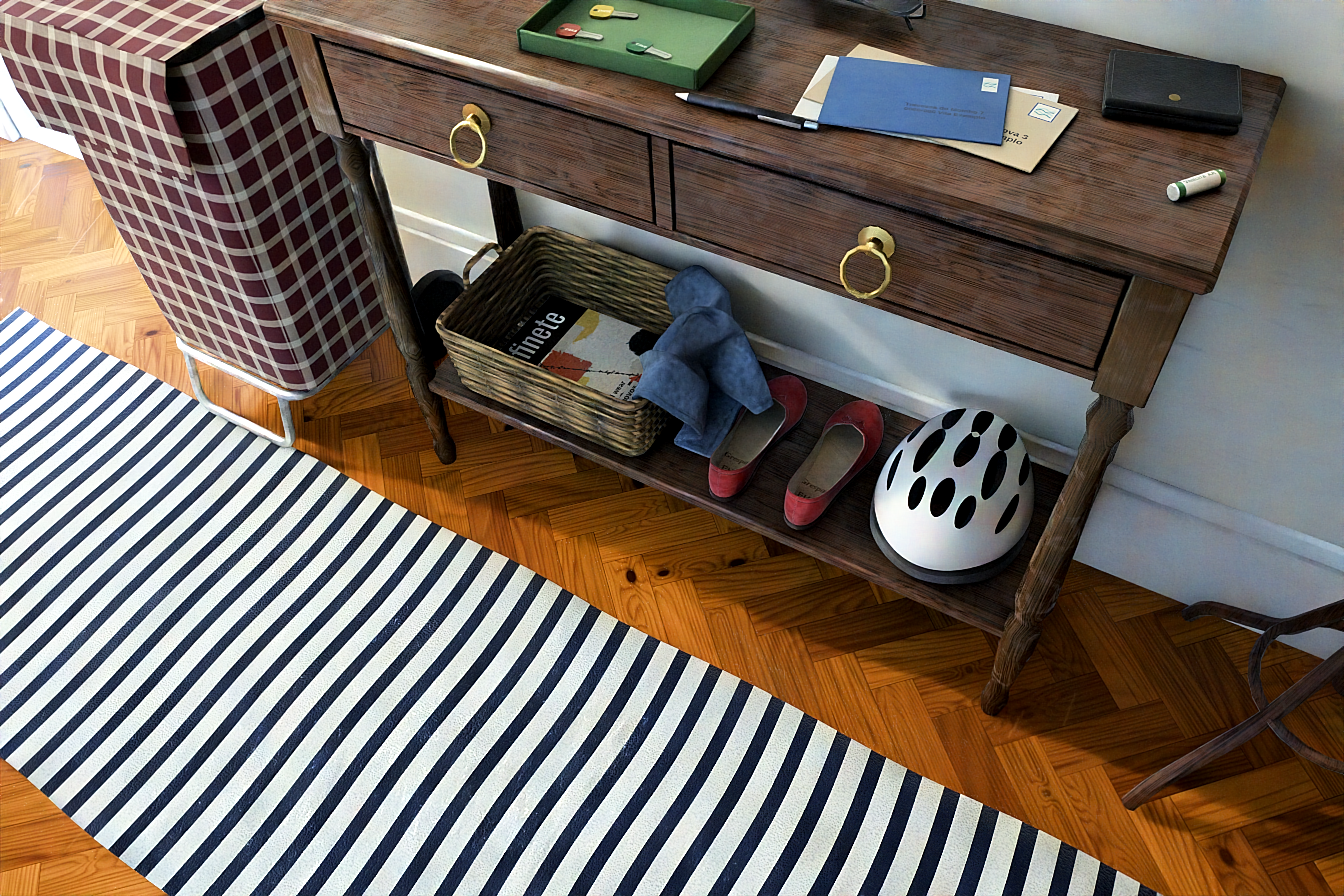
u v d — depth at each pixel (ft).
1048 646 4.889
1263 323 3.851
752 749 4.595
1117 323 2.891
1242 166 2.890
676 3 3.545
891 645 4.933
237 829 4.467
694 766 4.558
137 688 4.925
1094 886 4.154
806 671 4.868
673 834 4.381
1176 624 4.928
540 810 4.477
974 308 3.125
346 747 4.699
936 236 3.016
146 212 5.005
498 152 3.733
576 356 5.264
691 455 4.875
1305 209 3.485
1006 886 4.172
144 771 4.654
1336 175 3.357
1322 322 3.728
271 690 4.899
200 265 5.082
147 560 5.411
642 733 4.668
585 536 5.416
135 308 6.728
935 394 4.975
